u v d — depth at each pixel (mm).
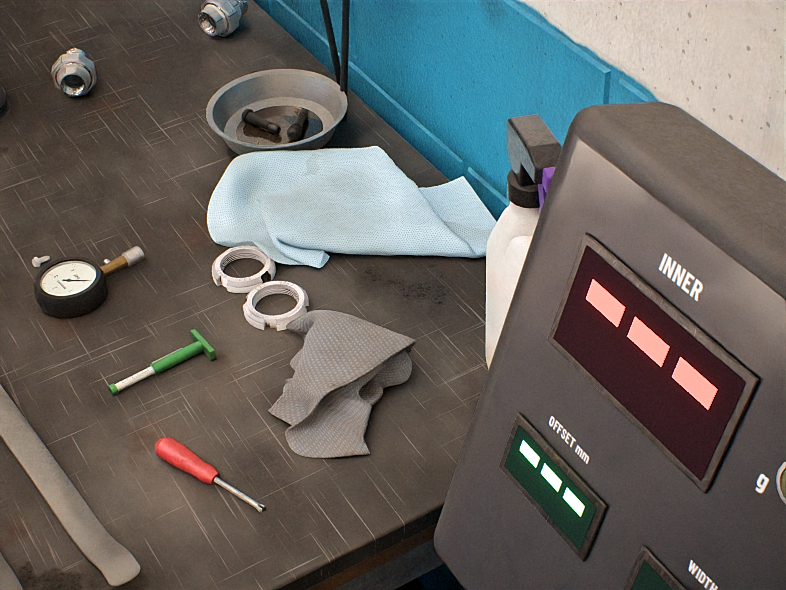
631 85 1060
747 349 500
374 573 1145
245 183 1326
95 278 1206
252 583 973
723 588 525
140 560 993
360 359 1083
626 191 544
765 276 490
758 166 551
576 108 1138
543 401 605
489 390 640
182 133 1424
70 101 1481
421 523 1021
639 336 545
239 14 1570
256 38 1570
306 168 1331
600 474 578
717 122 977
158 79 1509
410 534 1022
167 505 1032
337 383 1068
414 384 1122
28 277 1250
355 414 1075
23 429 1081
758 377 497
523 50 1179
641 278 543
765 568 505
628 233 546
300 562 985
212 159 1385
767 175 545
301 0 1585
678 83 1000
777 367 489
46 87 1506
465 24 1254
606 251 556
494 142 1292
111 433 1093
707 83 970
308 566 982
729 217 507
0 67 1543
